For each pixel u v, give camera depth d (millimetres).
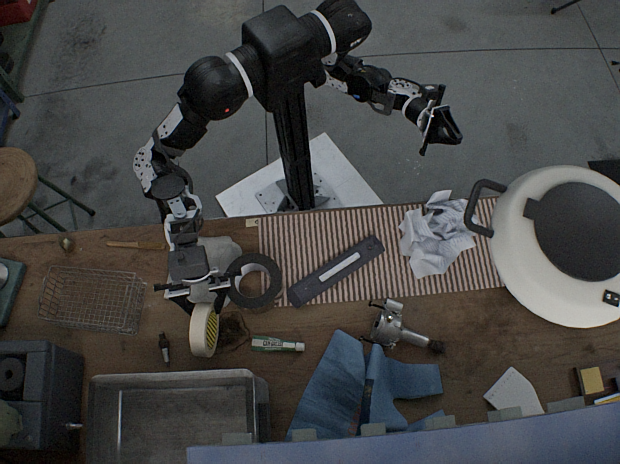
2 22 2593
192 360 1028
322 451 611
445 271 1036
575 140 2227
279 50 896
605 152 2193
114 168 2287
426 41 2518
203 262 846
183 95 965
